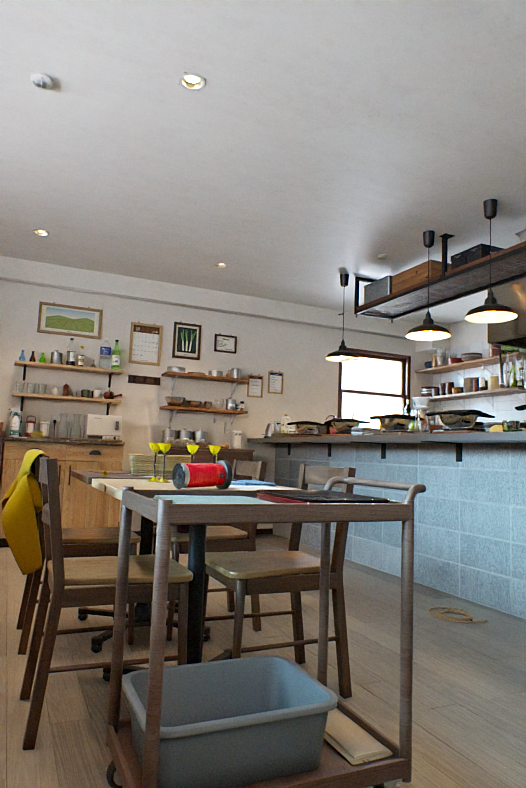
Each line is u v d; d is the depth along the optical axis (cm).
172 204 384.1
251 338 609.9
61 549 163.9
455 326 679.5
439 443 379.9
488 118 274.6
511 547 320.3
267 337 617.9
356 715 152.6
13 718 174.4
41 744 159.9
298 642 192.8
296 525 233.2
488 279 416.1
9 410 506.5
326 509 127.8
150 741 108.2
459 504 359.0
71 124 293.5
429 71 243.1
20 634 251.9
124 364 551.8
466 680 218.7
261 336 615.0
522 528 314.2
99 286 536.0
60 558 163.6
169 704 144.5
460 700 200.1
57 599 162.4
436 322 678.7
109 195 374.2
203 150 313.8
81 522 483.2
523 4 205.8
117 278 543.7
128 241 455.7
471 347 652.7
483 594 335.7
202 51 236.3
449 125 281.6
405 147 302.9
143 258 494.8
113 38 230.8
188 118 284.2
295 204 376.8
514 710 193.7
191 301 572.6
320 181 344.0
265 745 123.9
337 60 238.5
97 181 355.2
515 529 318.4
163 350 568.9
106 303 549.4
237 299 593.7
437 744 168.5
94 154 322.6
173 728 114.9
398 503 143.0
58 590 162.7
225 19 218.4
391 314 527.4
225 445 544.8
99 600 166.8
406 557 136.3
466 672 227.0
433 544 377.5
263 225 413.4
